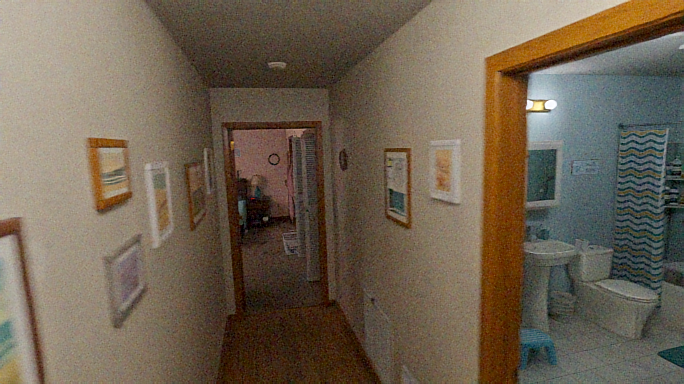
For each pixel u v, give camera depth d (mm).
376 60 2156
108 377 847
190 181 1985
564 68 2959
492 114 1134
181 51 2051
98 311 819
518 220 1184
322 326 3415
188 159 2044
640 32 725
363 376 2651
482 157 1212
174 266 1553
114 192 921
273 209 8659
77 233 748
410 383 1920
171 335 1430
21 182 581
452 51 1348
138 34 1260
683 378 2507
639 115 3509
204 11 1494
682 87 3595
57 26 723
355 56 2326
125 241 988
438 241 1550
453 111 1368
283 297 4114
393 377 2228
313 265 4539
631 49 2397
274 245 6359
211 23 1637
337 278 3711
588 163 3398
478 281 1281
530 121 3189
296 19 1624
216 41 1907
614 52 2464
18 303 534
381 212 2246
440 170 1466
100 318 826
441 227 1516
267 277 4777
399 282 2026
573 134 3330
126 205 1036
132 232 1070
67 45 758
